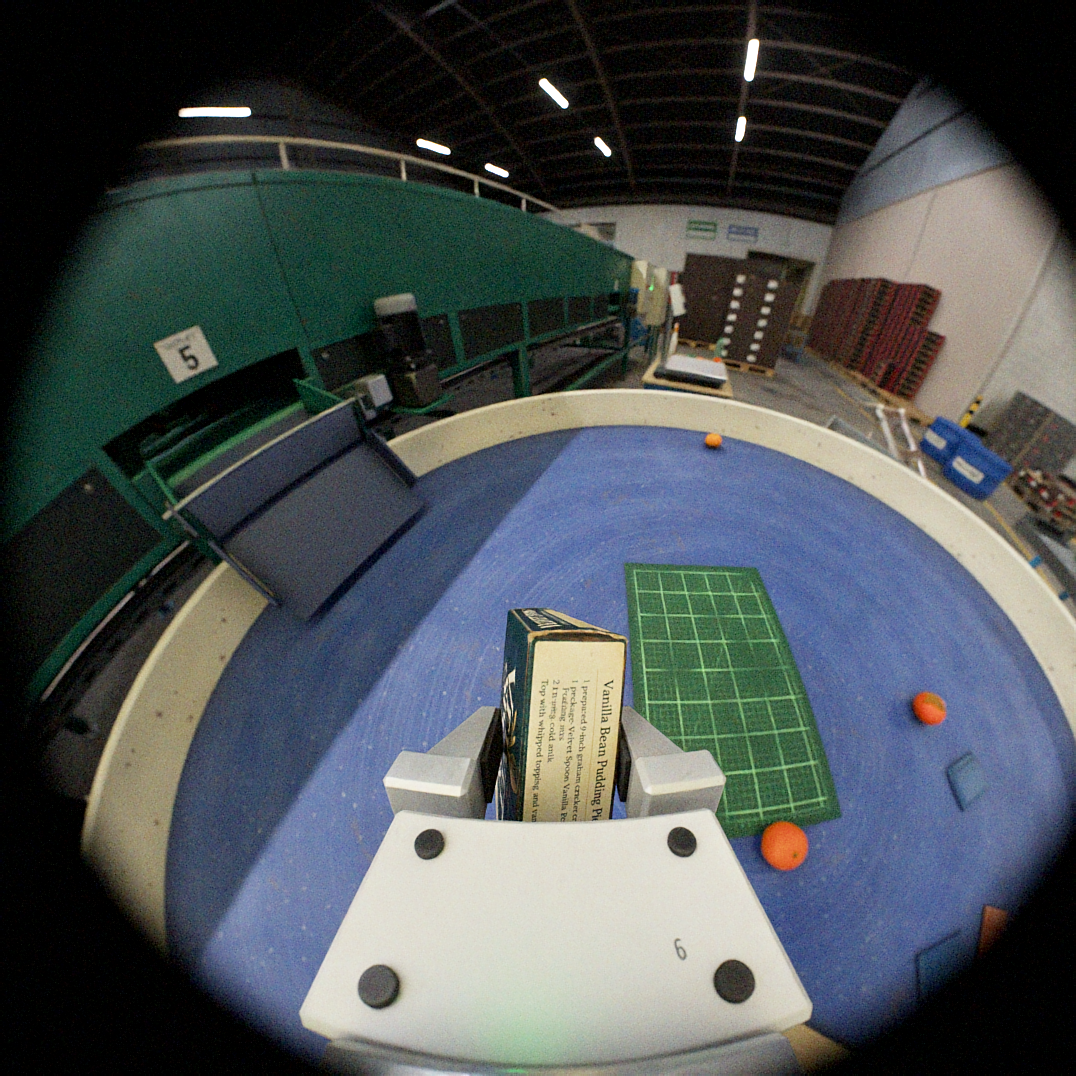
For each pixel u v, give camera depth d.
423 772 0.058
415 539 0.626
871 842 0.212
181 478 0.394
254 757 0.290
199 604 0.362
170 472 0.401
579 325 2.074
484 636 0.461
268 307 0.443
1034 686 0.265
